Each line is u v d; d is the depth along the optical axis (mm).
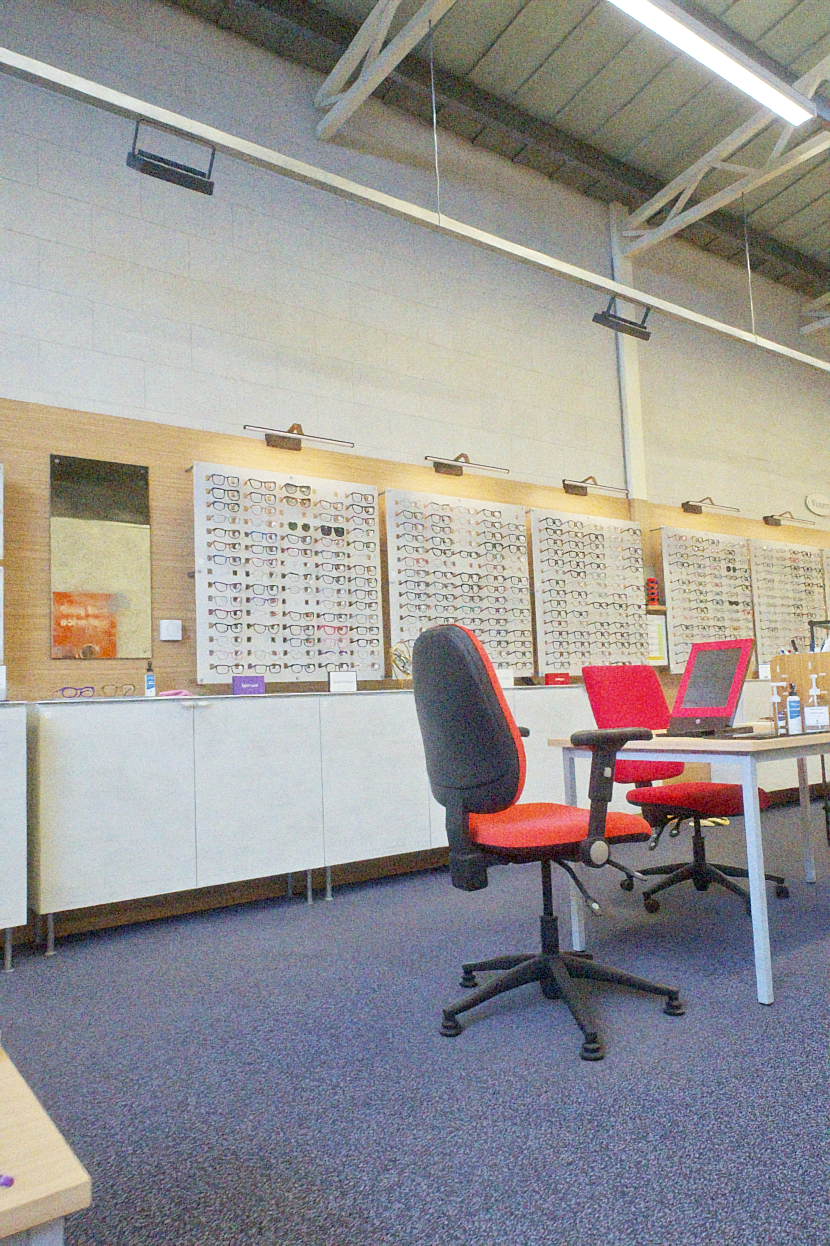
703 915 3355
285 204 4419
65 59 3808
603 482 5688
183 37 4163
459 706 2239
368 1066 2086
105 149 3878
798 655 2998
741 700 5869
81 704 3305
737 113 5304
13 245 3603
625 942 3035
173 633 3797
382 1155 1673
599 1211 1463
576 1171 1589
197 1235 1442
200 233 4119
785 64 5004
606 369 5815
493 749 2183
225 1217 1490
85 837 3250
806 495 7206
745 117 5370
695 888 3818
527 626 4965
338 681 4040
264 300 4293
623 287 4410
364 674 4273
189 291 4057
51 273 3685
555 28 4564
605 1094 1889
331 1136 1755
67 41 3821
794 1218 1421
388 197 3544
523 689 4682
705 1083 1922
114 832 3314
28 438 3549
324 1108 1878
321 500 4150
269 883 3997
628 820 2308
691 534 5978
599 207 5933
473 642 2294
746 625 6269
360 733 4015
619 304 5901
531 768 4635
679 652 5776
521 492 5205
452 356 5001
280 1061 2137
